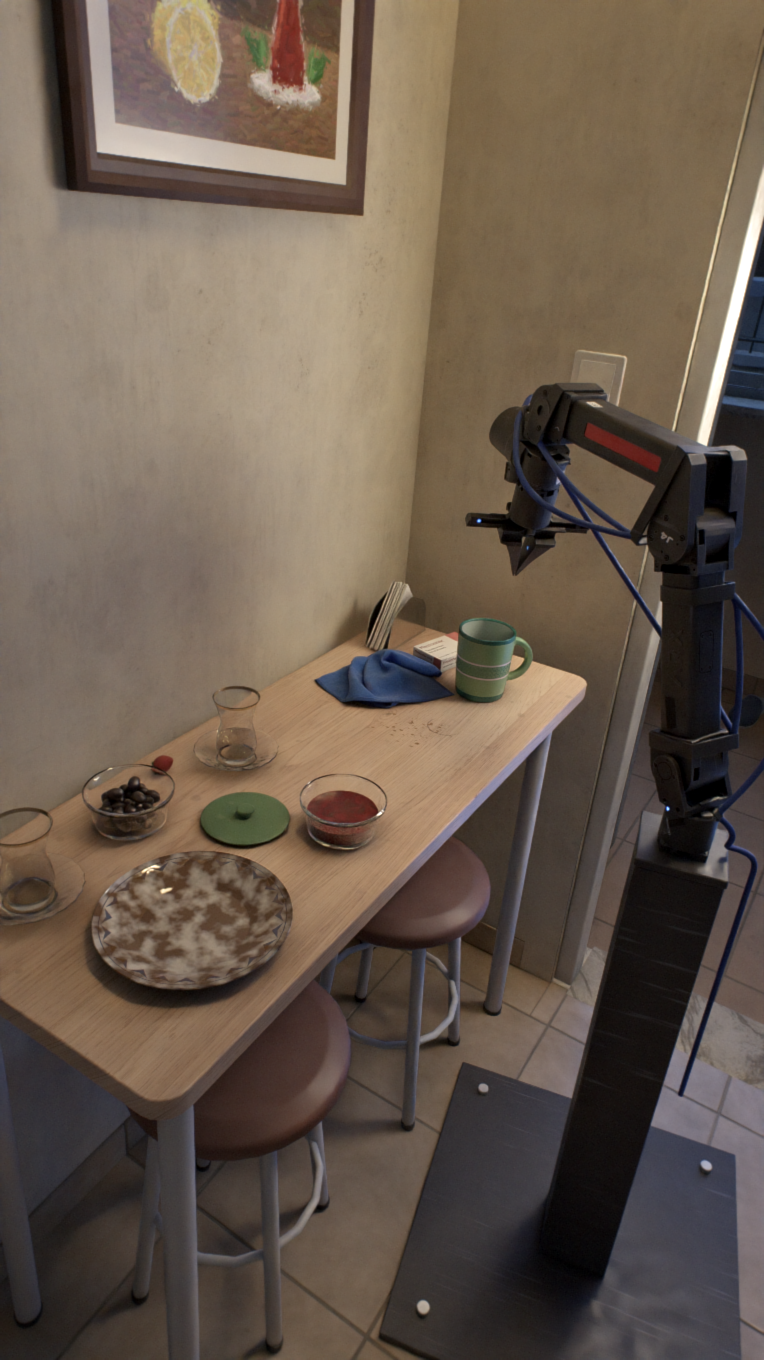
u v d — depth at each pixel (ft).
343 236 4.113
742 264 4.139
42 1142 4.253
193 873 3.203
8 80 2.612
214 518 3.937
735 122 3.911
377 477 5.006
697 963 3.527
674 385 4.411
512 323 4.731
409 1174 4.909
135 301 3.222
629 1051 3.824
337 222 4.047
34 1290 4.078
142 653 3.805
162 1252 4.462
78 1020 2.651
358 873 3.329
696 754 3.257
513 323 4.728
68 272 2.958
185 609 3.955
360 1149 5.016
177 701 4.102
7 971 2.797
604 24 4.045
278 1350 4.110
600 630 5.080
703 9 3.836
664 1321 4.322
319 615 4.925
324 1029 3.895
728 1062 5.720
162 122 3.061
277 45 3.397
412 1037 4.895
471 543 5.326
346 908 3.156
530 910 6.088
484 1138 5.087
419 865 3.495
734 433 9.526
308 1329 4.209
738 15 3.781
